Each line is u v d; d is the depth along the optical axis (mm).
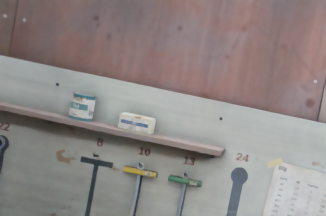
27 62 2125
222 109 2131
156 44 2136
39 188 2165
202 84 2146
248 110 2130
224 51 2135
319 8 2117
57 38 2139
